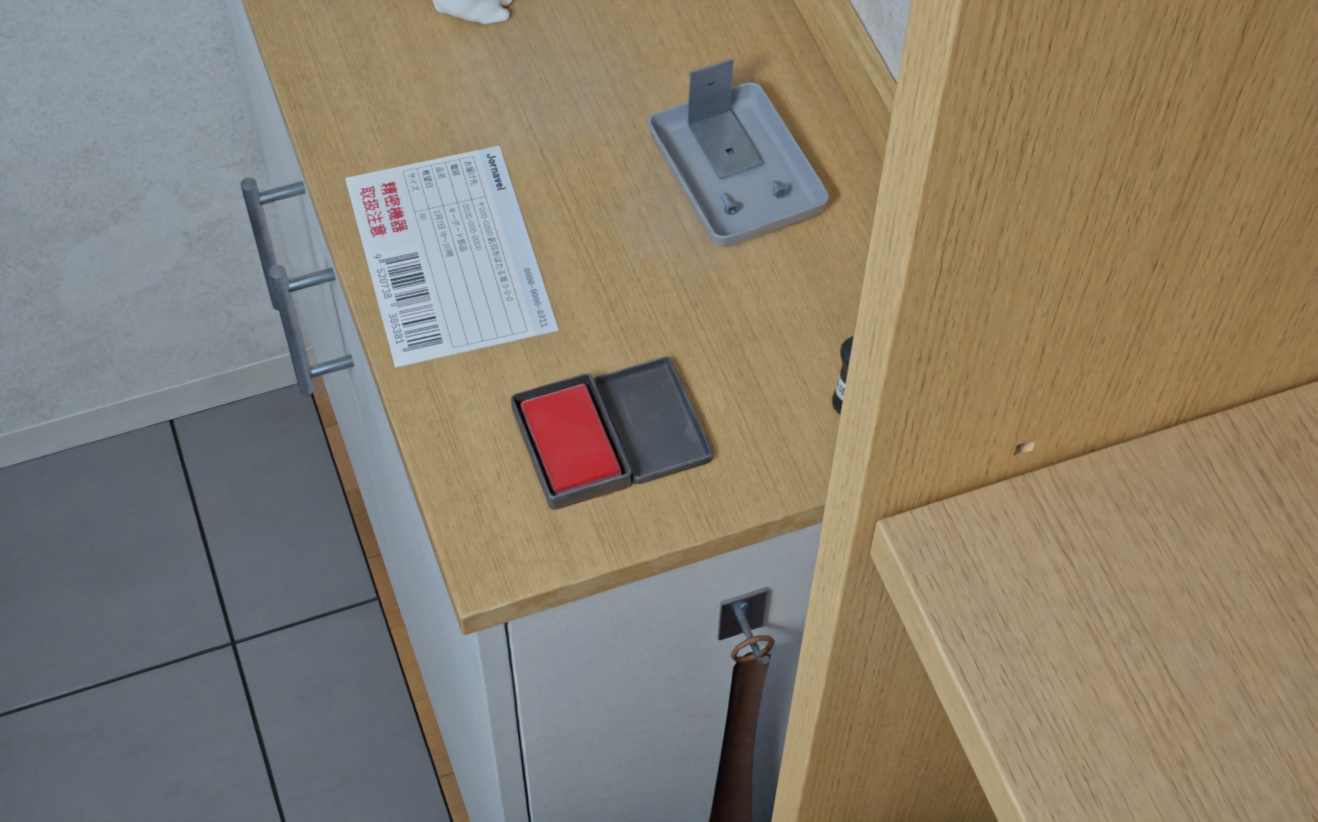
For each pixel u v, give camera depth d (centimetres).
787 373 117.7
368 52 131.0
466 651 123.2
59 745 202.7
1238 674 47.2
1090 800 45.5
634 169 125.9
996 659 47.4
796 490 113.4
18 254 193.2
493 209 123.9
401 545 159.3
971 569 48.7
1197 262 44.6
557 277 121.3
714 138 126.6
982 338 44.0
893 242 40.6
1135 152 39.9
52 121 180.3
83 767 201.4
